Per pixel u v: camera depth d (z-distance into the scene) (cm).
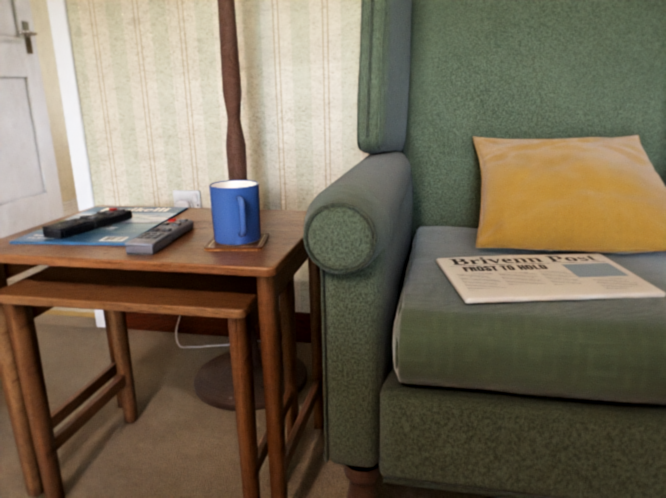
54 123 328.9
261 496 105.1
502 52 120.9
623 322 71.9
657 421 72.2
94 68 157.5
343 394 81.8
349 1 138.7
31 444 103.6
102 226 102.8
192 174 160.8
